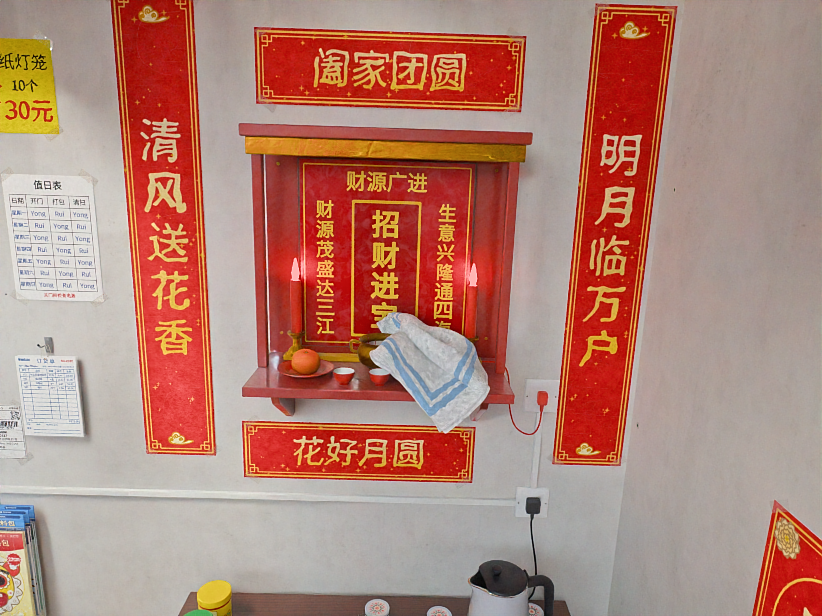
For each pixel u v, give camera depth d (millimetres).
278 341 1380
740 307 992
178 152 1294
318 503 1496
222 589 1394
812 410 811
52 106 1271
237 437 1454
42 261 1349
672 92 1270
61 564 1535
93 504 1495
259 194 1185
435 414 1125
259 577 1546
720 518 1035
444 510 1502
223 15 1232
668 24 1237
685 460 1168
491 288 1352
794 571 836
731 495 1003
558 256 1352
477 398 1144
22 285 1362
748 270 972
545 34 1243
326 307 1353
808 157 834
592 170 1306
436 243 1320
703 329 1113
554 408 1429
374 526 1512
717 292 1067
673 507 1213
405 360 1184
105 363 1408
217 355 1404
